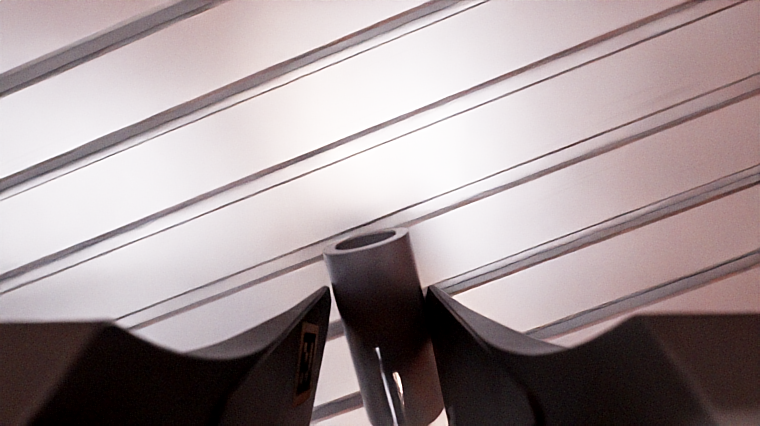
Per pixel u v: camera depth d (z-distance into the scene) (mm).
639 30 174
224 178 173
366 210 176
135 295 182
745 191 175
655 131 171
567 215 177
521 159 172
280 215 176
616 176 174
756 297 184
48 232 177
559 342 188
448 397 109
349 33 162
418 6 161
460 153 171
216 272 180
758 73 167
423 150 171
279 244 178
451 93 167
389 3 160
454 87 166
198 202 187
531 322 186
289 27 162
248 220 176
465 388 89
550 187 174
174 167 172
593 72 166
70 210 175
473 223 177
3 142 169
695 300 184
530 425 53
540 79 178
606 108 168
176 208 179
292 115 168
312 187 174
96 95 166
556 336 188
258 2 160
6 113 167
